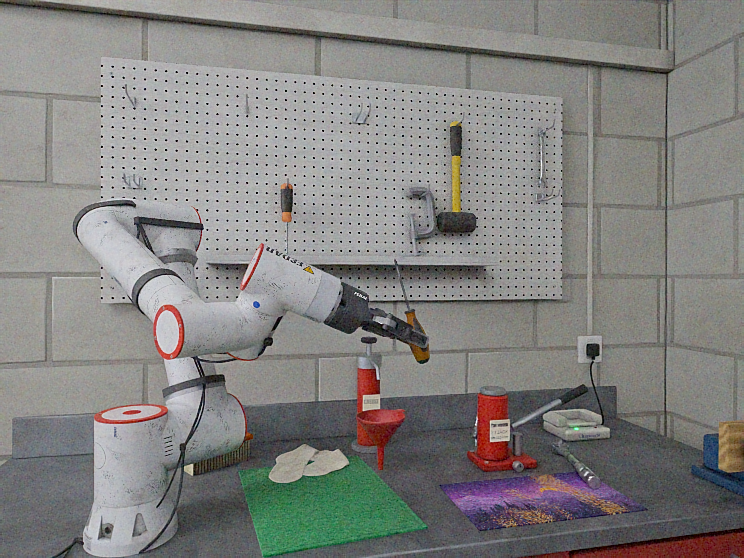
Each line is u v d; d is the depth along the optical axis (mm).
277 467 1195
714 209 1529
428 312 1522
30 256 1288
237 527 925
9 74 1276
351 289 829
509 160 1551
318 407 1430
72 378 1311
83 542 852
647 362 1693
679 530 963
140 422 853
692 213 1605
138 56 1342
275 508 992
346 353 1470
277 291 778
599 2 1646
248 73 1380
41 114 1293
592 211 1634
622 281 1670
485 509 993
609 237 1658
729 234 1480
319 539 876
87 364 1320
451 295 1512
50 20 1296
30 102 1287
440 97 1502
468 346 1551
